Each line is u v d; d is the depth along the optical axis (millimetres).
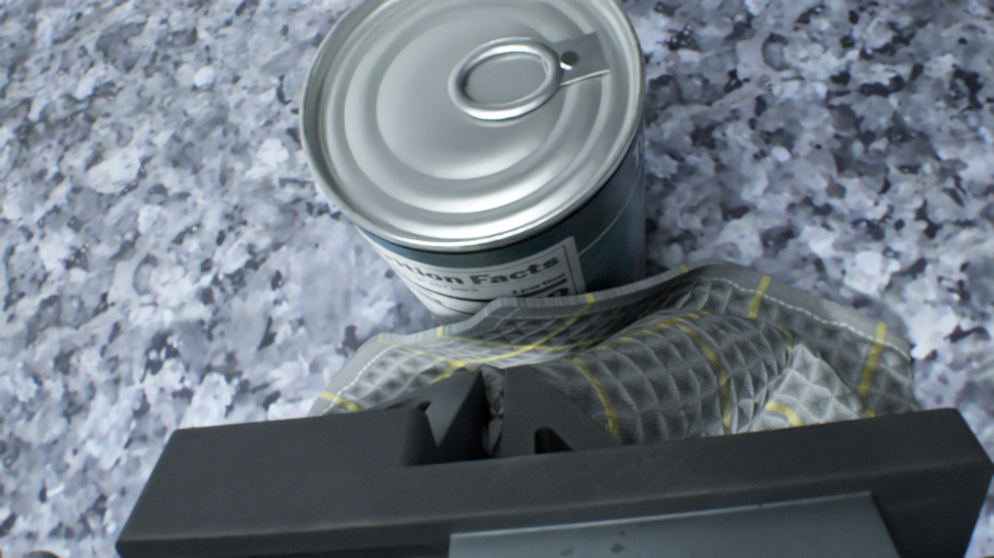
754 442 71
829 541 63
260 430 84
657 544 66
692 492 67
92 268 289
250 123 302
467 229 147
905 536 71
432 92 161
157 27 332
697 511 69
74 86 328
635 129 146
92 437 262
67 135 318
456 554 69
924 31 265
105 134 314
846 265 239
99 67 330
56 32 344
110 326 278
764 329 196
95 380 270
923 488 67
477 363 230
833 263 240
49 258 295
